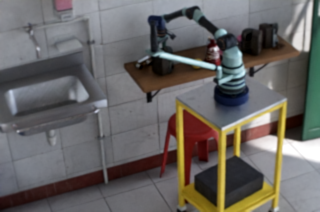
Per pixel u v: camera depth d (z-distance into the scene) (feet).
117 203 12.505
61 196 12.738
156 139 13.056
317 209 12.076
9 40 10.730
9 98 10.836
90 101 10.386
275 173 11.311
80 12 10.995
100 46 11.486
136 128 12.720
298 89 13.909
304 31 13.157
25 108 11.049
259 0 12.323
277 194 11.563
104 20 11.255
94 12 11.103
